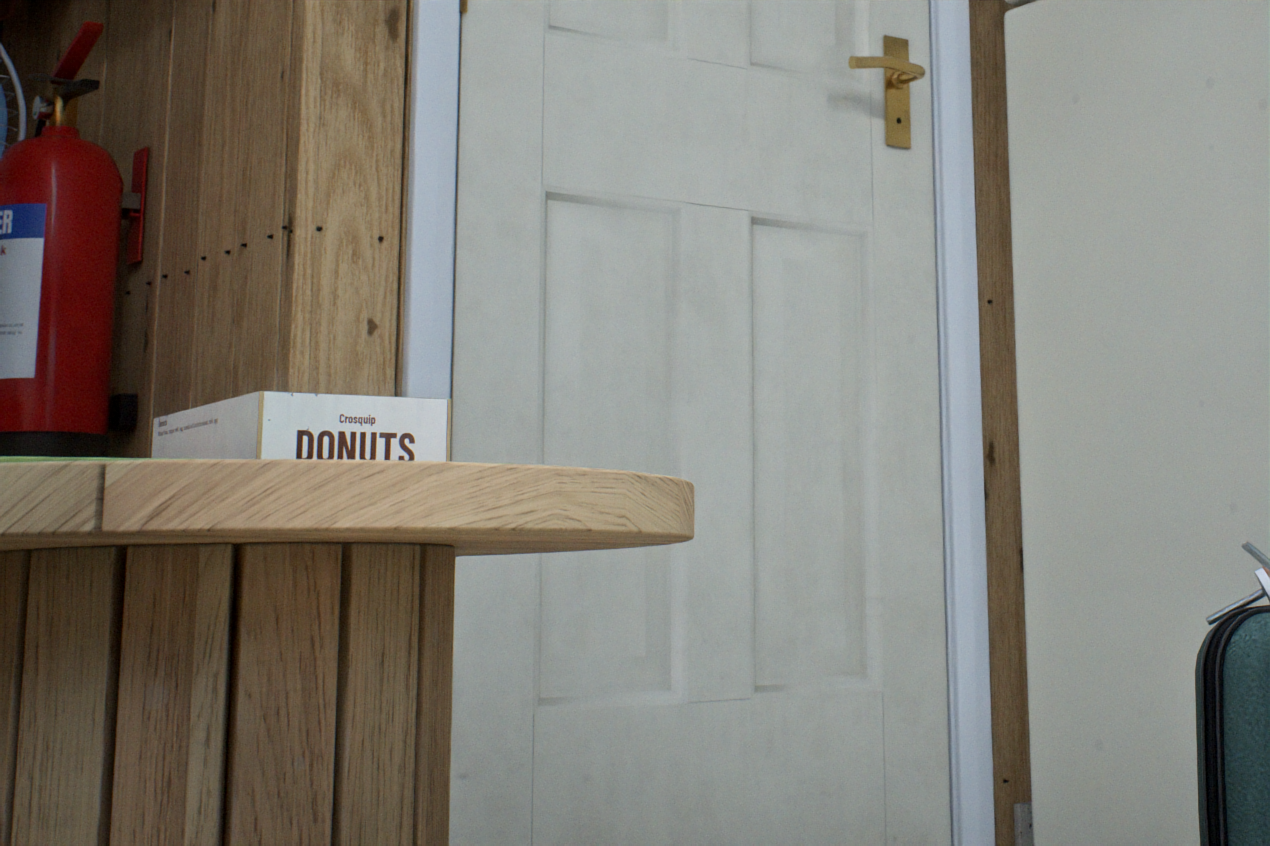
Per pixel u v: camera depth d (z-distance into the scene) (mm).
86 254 2341
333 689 1105
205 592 1083
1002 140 2795
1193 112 2425
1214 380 2348
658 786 2263
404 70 2219
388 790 1127
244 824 1066
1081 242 2543
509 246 2265
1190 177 2416
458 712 2124
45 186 2330
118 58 2600
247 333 2169
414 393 2140
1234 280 2344
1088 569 2465
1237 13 2391
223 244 2253
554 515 1059
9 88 2951
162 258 2394
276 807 1076
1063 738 2462
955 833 2521
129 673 1069
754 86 2532
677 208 2427
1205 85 2415
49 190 2331
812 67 2613
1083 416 2503
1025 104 2654
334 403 1298
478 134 2265
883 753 2474
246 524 961
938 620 2568
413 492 1002
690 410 2382
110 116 2597
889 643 2510
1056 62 2618
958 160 2714
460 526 1017
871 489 2542
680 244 2420
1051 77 2622
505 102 2295
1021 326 2608
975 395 2657
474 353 2212
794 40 2593
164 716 1067
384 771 1126
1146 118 2483
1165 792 2329
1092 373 2500
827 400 2521
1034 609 2527
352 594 1123
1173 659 2344
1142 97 2493
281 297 2120
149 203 2447
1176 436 2383
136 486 951
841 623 2473
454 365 2194
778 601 2421
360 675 1120
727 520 2388
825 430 2511
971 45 2790
